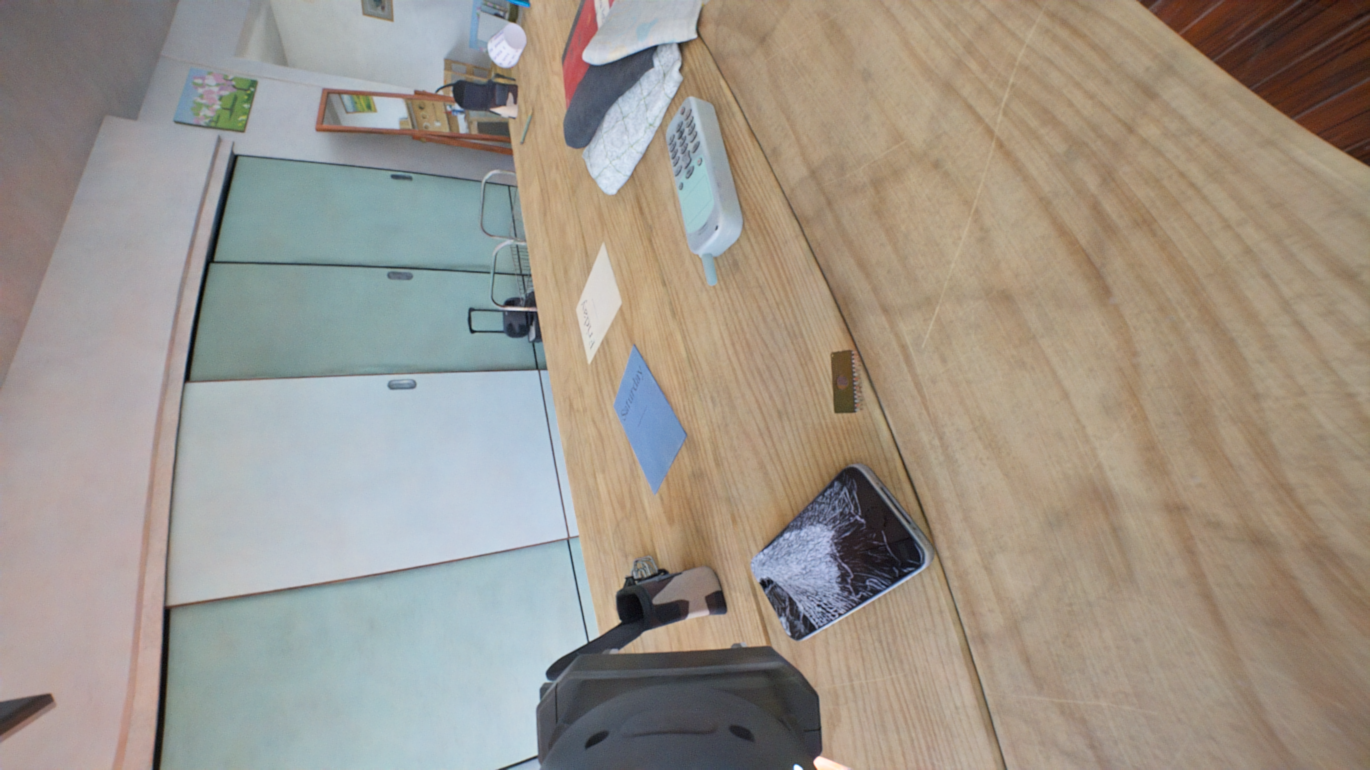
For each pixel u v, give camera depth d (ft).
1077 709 0.459
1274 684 0.332
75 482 4.190
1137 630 0.409
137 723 3.792
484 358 7.614
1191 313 0.361
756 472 1.027
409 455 6.344
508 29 2.787
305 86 8.255
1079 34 0.409
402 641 5.448
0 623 3.616
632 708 0.325
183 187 5.944
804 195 0.818
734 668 0.524
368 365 6.651
